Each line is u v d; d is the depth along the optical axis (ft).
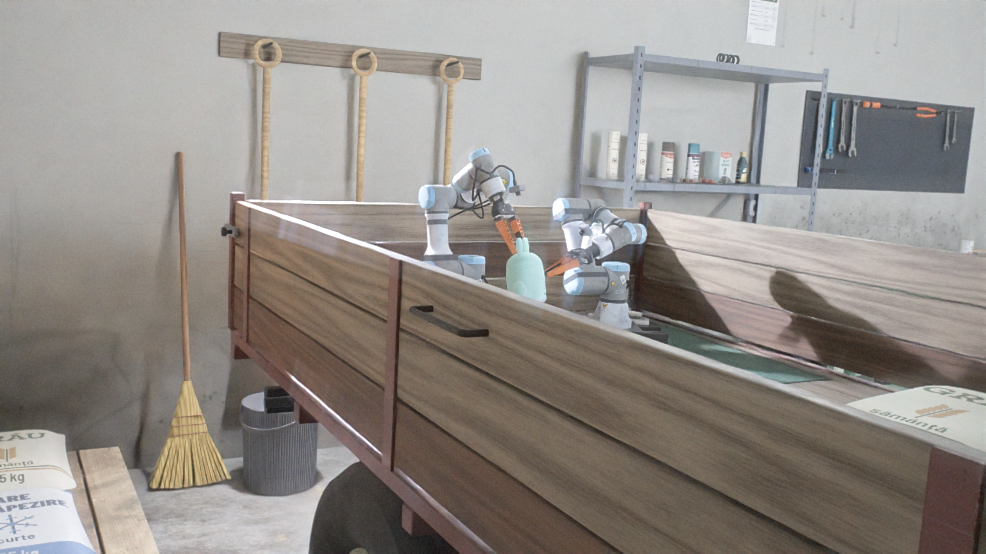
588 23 15.205
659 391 3.385
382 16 13.572
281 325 7.843
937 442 2.412
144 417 12.837
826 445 2.708
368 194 13.875
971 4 19.442
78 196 12.038
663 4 15.837
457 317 4.854
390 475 5.751
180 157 12.469
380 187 13.947
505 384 4.441
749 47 16.847
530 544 4.229
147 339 12.702
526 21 14.674
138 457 12.879
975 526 2.276
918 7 18.721
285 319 7.743
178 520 11.268
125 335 12.561
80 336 12.299
